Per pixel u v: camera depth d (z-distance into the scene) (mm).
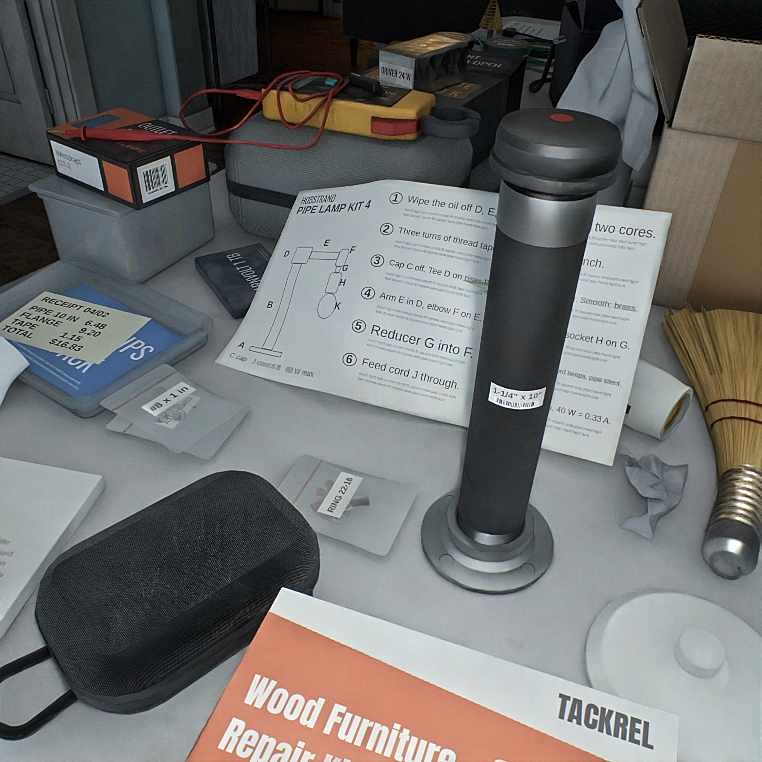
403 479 510
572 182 290
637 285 512
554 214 305
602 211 528
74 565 385
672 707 368
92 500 481
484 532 436
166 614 363
